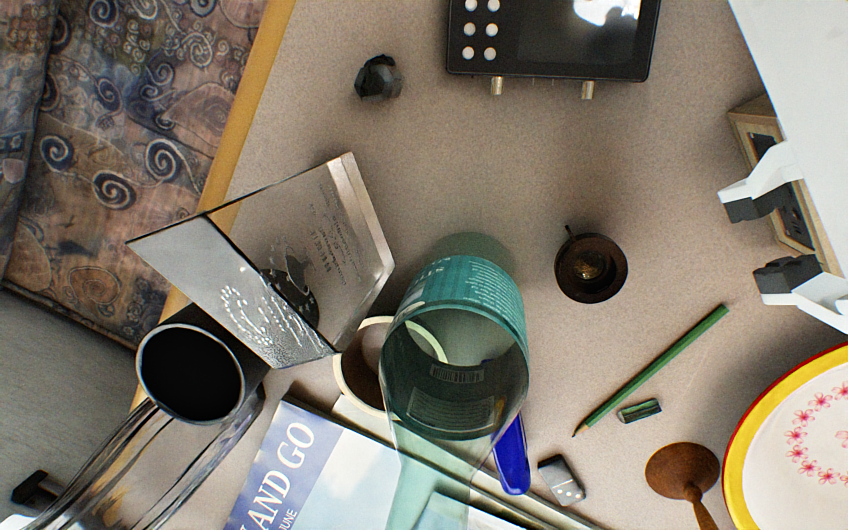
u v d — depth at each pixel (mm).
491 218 378
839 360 329
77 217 725
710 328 383
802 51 149
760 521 385
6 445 606
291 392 456
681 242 365
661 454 422
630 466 434
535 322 401
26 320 775
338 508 484
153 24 615
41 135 687
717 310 373
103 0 612
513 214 375
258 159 388
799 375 336
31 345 742
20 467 593
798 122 159
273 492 489
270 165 388
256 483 488
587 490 448
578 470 442
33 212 730
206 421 356
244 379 339
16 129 649
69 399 697
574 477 437
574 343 403
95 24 623
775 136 283
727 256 364
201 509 522
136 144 675
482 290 272
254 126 380
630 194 359
